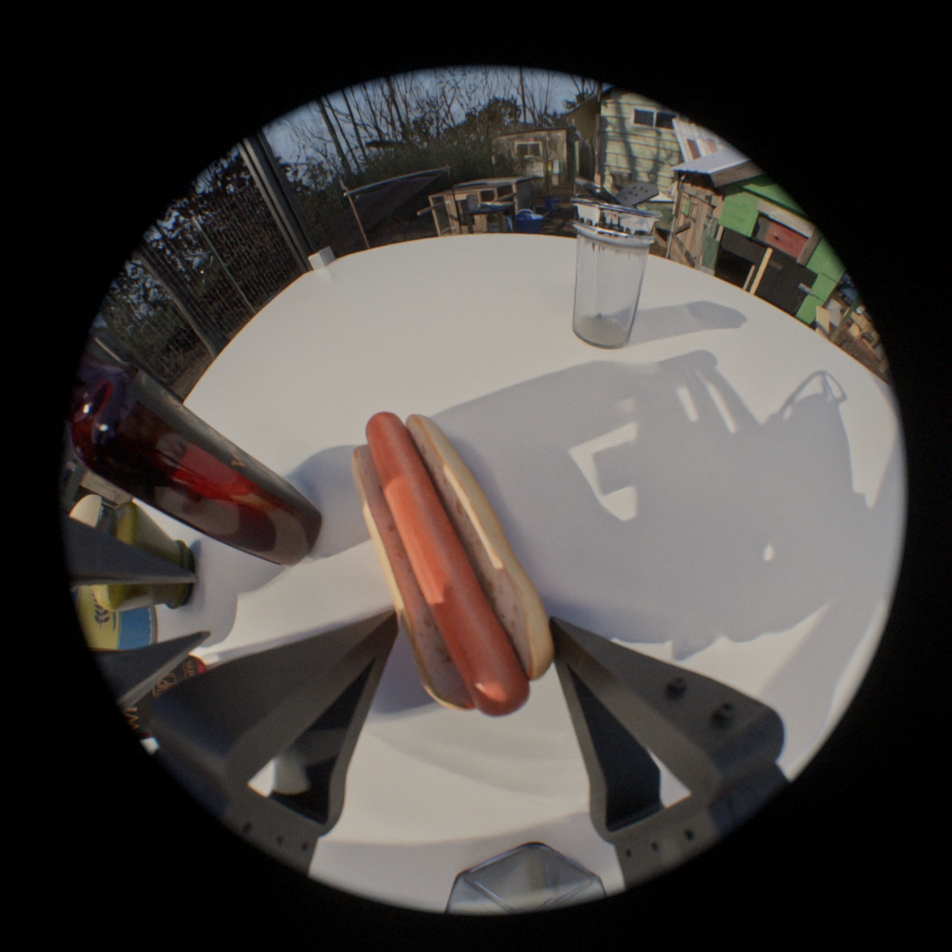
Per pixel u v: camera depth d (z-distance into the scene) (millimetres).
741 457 123
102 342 539
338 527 139
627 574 111
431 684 72
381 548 100
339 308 261
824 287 528
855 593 65
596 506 126
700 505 117
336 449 162
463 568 90
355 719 53
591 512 125
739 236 692
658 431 138
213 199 1222
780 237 521
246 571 136
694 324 178
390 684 103
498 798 73
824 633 66
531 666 73
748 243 690
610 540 118
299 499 121
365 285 280
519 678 70
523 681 70
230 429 202
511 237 300
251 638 116
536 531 125
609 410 147
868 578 64
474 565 106
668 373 155
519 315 196
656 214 75
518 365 170
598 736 50
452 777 80
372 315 233
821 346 160
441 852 57
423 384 174
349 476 152
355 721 53
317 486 153
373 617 79
